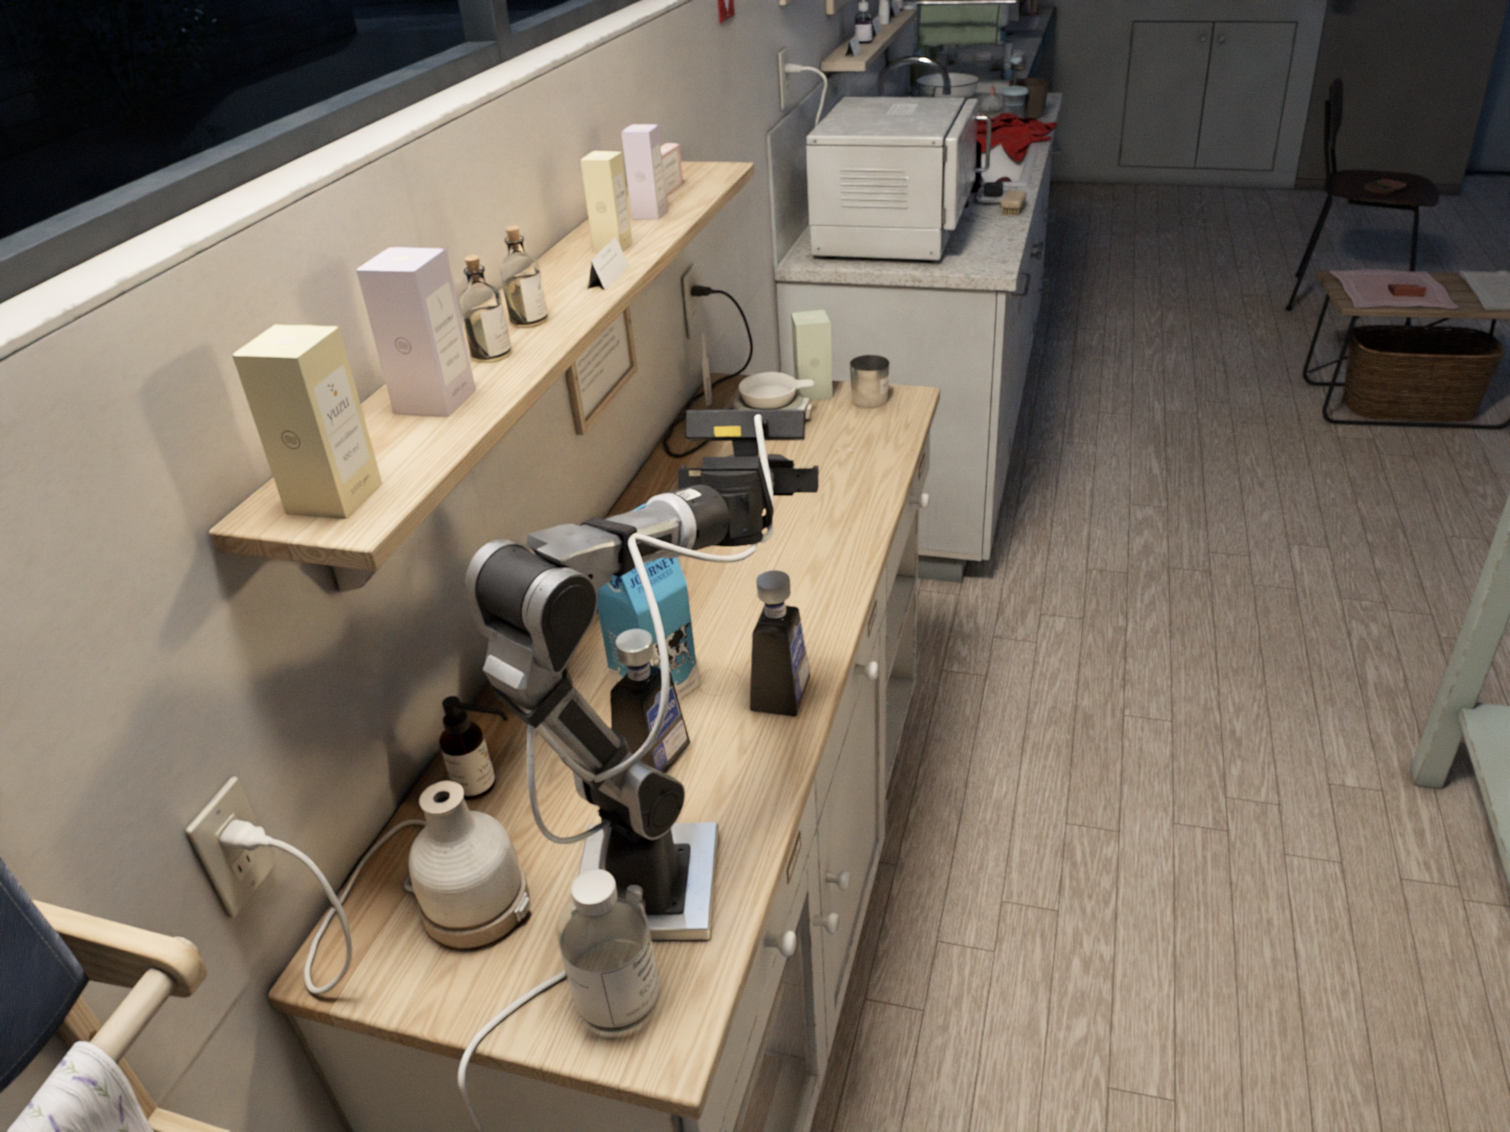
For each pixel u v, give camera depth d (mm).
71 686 843
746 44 2234
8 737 792
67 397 812
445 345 1092
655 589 1323
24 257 840
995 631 2803
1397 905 2050
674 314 2011
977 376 2618
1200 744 2432
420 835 1116
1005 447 3062
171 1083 985
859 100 2713
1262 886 2111
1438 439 3435
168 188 969
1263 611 2796
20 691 799
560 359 1216
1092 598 2887
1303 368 3891
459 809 1078
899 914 2121
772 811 1258
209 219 963
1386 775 2317
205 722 987
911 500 1961
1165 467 3398
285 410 910
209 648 983
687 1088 991
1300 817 2243
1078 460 3465
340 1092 1206
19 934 701
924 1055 1878
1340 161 5408
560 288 1388
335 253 1091
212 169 1016
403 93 1283
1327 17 5083
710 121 2082
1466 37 4963
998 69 4225
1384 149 5321
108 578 867
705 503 1021
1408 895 2066
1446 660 2597
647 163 1545
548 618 866
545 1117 1098
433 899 1092
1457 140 5207
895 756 2314
